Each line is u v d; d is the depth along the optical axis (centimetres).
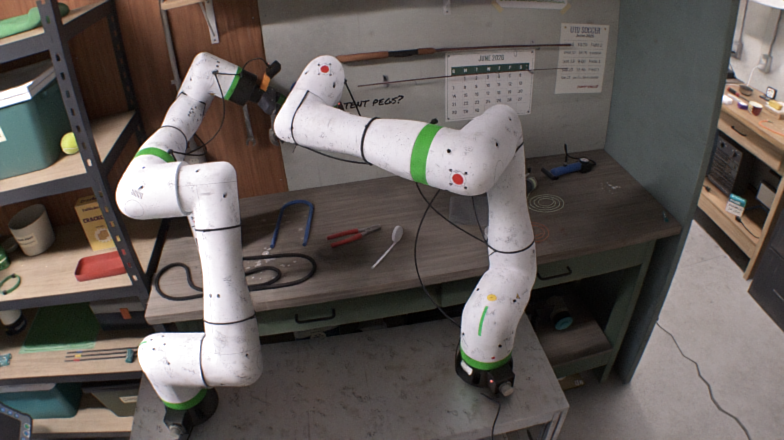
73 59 140.4
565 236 151.4
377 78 166.7
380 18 155.3
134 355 166.1
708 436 170.0
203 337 110.1
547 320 203.8
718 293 239.9
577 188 173.8
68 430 178.2
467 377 124.0
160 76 151.4
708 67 124.8
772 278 215.0
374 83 164.4
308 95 113.4
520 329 138.8
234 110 163.5
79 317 183.6
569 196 169.8
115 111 154.2
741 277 247.4
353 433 114.3
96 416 186.0
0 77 127.2
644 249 160.6
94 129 143.7
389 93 170.4
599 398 197.9
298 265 148.1
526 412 115.4
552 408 115.3
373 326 190.4
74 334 175.2
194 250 156.8
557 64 174.4
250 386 127.2
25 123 112.3
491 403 118.8
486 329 112.0
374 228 159.0
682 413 182.6
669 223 152.6
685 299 240.2
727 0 109.1
